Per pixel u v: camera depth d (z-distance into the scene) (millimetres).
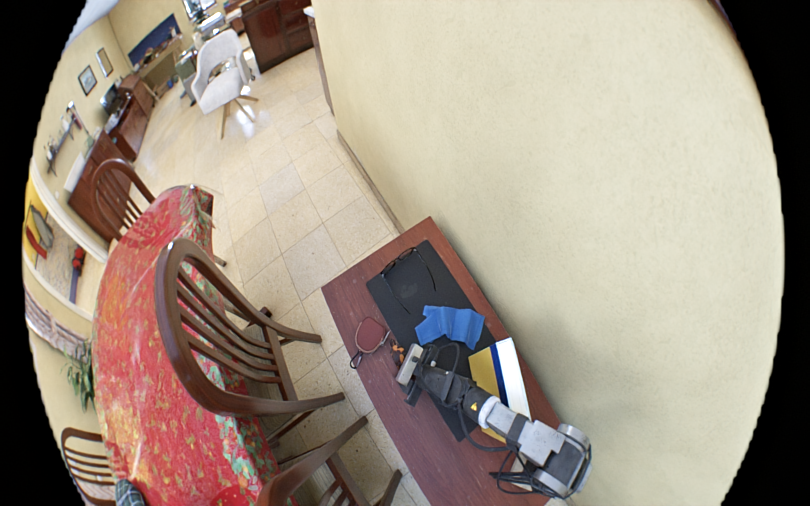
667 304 231
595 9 168
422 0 421
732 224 95
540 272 526
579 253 394
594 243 351
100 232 1311
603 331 390
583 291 415
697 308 173
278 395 676
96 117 1232
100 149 1180
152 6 1739
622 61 177
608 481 460
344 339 704
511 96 382
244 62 1683
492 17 316
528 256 545
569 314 478
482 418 379
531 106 354
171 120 2390
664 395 250
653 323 265
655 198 213
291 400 675
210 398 268
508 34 312
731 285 105
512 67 345
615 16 150
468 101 489
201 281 529
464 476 538
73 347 544
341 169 1690
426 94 612
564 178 361
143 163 2031
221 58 1680
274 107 2110
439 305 743
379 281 776
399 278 780
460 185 685
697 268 166
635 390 328
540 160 394
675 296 213
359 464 960
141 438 319
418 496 894
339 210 1541
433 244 831
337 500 473
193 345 285
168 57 2869
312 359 1168
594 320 408
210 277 452
